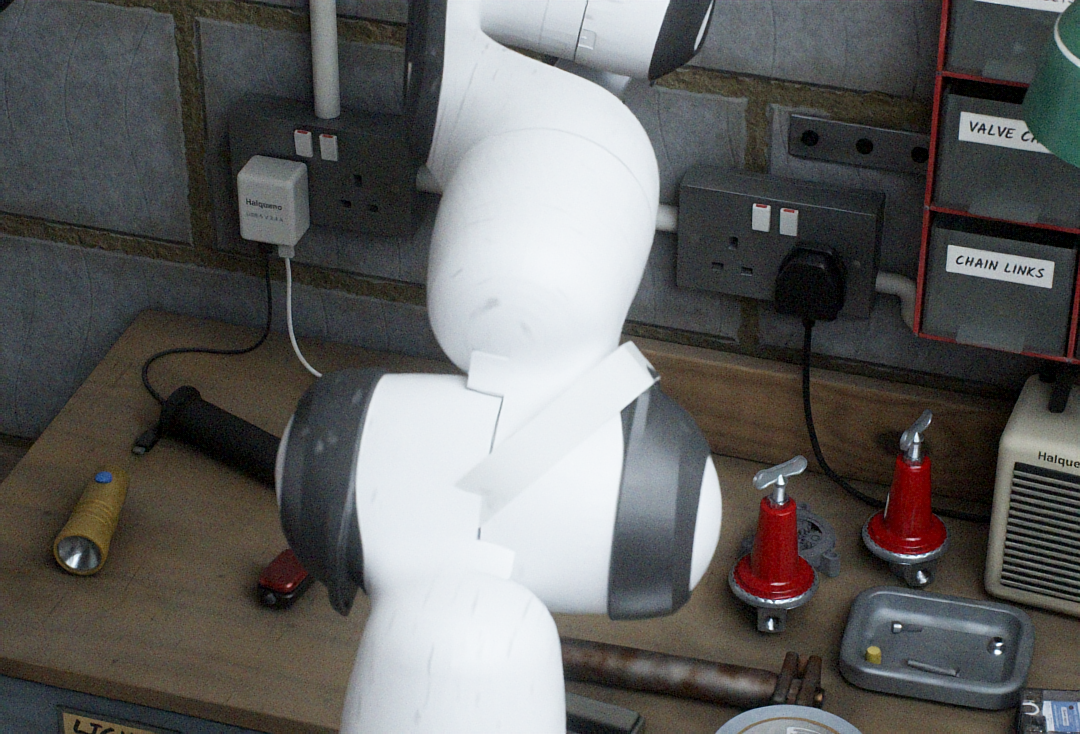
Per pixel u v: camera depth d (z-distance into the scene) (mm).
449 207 1386
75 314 2318
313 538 1343
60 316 2324
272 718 1867
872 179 2024
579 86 1451
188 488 2077
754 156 2043
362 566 1335
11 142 2243
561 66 1775
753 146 2039
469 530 1327
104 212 2252
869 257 2016
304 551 1353
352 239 2192
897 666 1952
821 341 2111
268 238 2124
